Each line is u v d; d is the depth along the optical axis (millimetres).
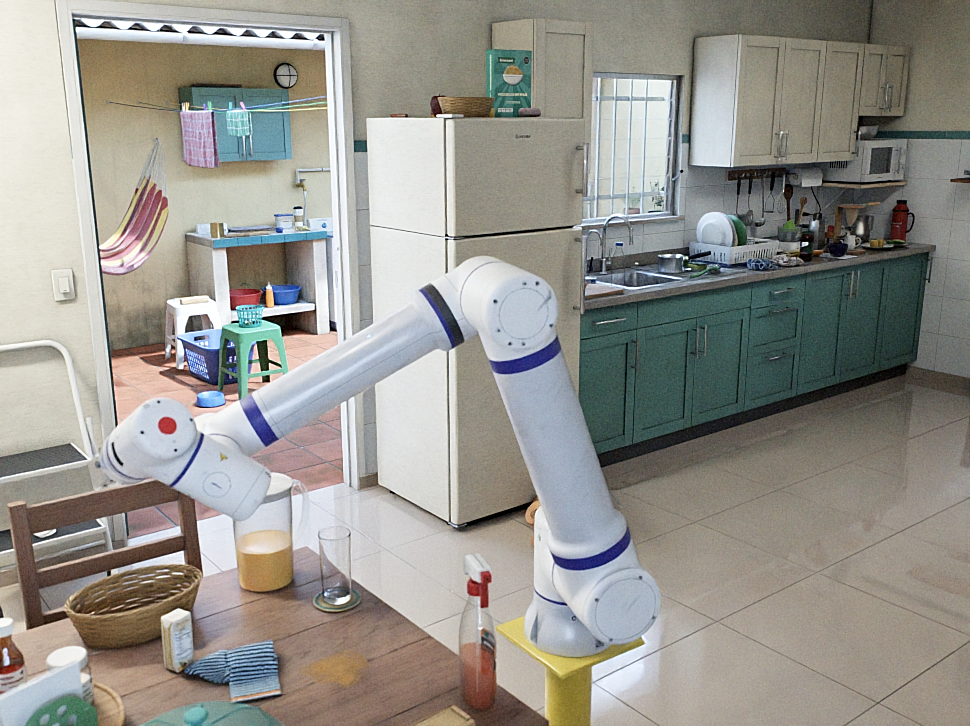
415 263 3976
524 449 1727
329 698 1641
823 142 5784
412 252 3981
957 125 6054
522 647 2030
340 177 4211
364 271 4336
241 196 7695
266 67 7617
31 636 1843
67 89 3422
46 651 1791
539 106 4369
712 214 5425
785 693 2936
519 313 1592
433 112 3963
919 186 6297
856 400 5962
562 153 3995
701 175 5640
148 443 1446
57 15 3358
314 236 7549
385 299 4209
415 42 4278
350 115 4133
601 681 2997
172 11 3593
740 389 5313
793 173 6082
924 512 4275
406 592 3560
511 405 1689
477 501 4080
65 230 3514
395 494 4486
